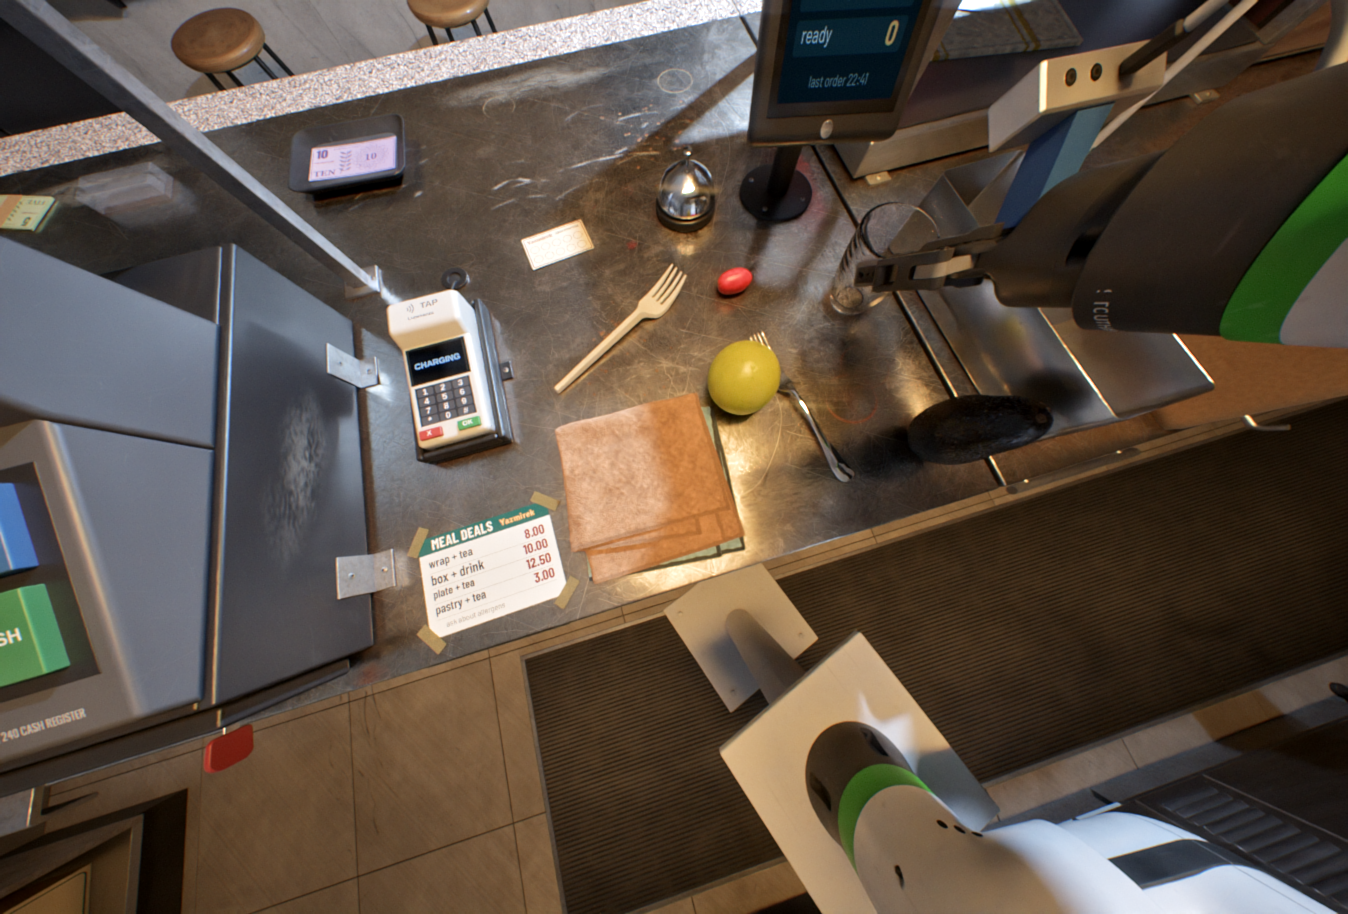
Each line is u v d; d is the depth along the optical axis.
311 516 0.258
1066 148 0.172
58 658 0.154
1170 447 1.228
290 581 0.232
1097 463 0.392
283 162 0.424
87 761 0.185
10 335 0.154
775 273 0.369
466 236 0.389
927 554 1.152
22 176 0.425
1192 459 1.216
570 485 0.296
